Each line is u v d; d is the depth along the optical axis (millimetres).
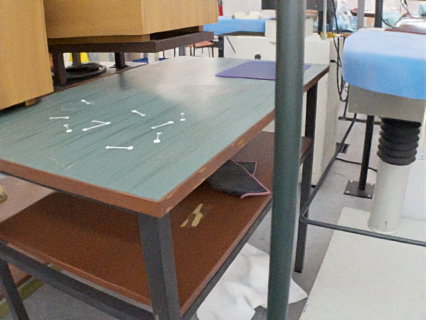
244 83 936
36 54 787
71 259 677
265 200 873
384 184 1449
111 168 489
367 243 1461
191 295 594
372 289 1217
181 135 597
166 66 1208
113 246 717
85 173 476
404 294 1177
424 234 1486
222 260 690
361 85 775
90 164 502
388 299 1164
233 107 737
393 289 1206
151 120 675
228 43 3045
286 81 277
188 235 750
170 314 531
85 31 857
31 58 777
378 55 729
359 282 1255
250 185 927
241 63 1218
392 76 717
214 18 1062
